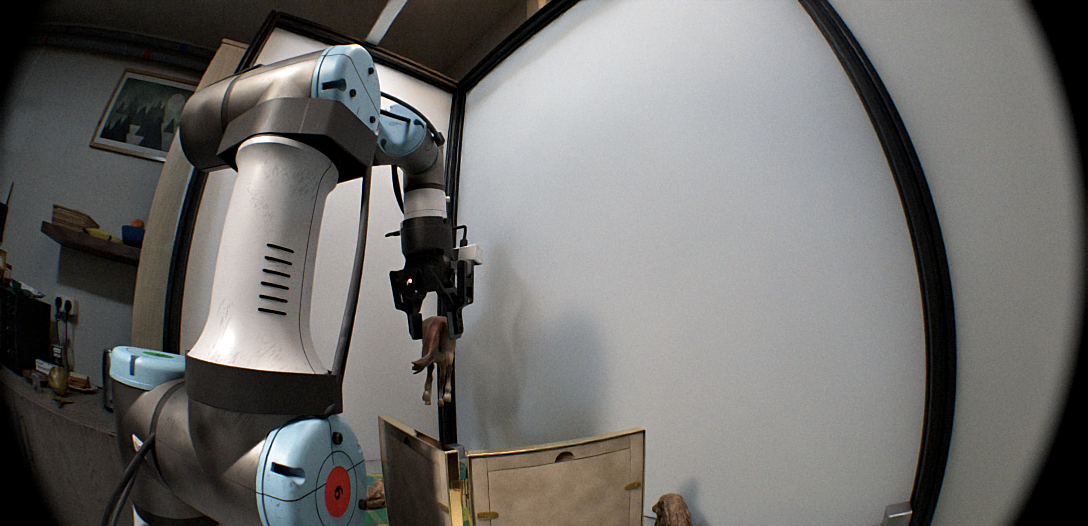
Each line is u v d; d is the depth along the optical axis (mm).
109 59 486
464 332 706
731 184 358
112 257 552
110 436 255
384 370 630
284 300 147
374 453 562
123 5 400
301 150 162
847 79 249
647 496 352
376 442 573
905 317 189
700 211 385
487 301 664
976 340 89
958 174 104
